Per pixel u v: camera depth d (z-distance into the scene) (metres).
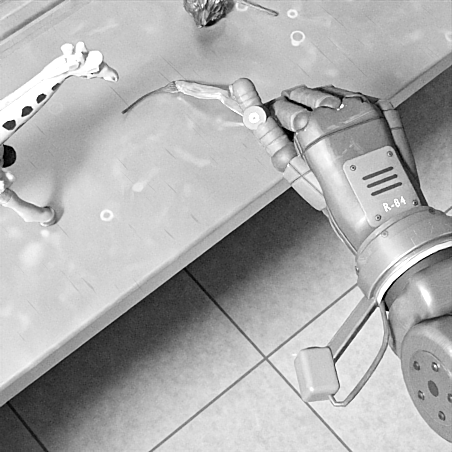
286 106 0.656
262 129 0.649
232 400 1.502
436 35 0.873
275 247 1.602
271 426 1.488
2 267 0.779
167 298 1.564
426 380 0.588
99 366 1.518
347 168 0.627
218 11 0.858
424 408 0.599
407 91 0.866
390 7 0.884
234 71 0.854
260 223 1.618
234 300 1.565
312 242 1.606
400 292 0.601
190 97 0.843
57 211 0.799
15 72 0.850
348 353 1.534
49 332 0.759
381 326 1.553
